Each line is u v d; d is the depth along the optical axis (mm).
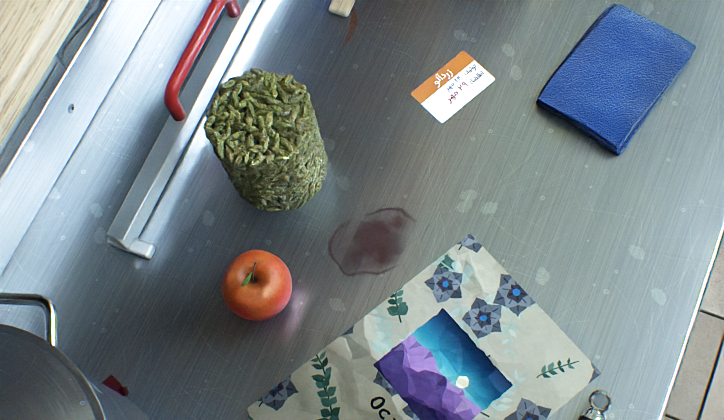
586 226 886
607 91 913
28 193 915
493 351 850
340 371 856
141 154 957
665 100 926
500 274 876
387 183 921
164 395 864
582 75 923
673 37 929
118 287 906
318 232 909
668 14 961
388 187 919
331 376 855
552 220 892
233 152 826
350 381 852
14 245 924
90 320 897
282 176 852
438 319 866
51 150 926
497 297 868
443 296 873
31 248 930
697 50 943
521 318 859
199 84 929
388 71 966
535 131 927
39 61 493
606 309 856
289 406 849
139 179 897
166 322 889
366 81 964
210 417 853
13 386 666
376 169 927
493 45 966
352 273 890
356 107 954
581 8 972
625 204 891
